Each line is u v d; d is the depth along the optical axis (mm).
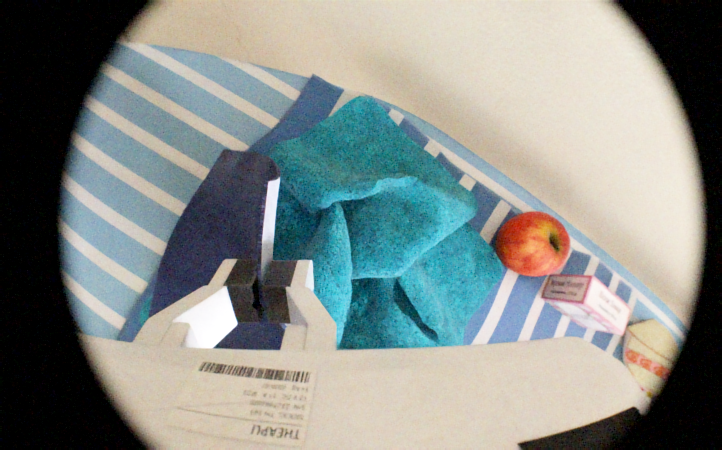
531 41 194
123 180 215
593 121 226
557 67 202
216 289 86
